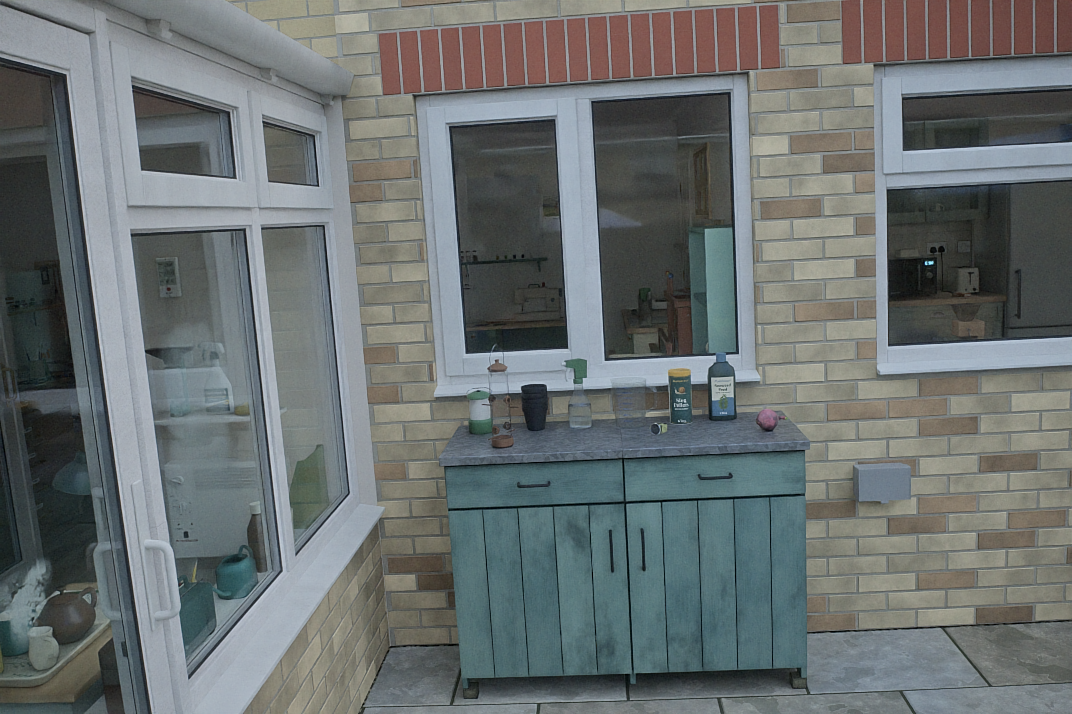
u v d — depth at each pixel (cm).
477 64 330.2
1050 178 329.6
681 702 311.4
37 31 156.8
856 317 336.7
